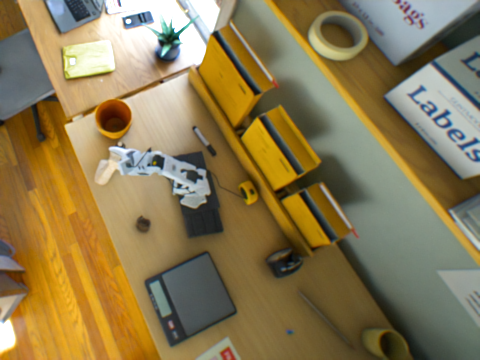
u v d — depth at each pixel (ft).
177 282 3.847
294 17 2.398
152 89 4.983
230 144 4.574
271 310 3.824
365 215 3.655
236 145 4.413
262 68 3.717
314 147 3.997
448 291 3.057
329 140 3.714
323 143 3.824
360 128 3.252
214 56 4.150
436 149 1.968
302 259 3.683
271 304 3.848
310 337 3.717
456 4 1.784
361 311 3.814
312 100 3.715
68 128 4.742
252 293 3.895
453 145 1.871
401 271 3.491
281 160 3.665
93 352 6.021
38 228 6.883
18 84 6.524
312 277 3.957
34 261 6.633
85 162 4.541
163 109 4.850
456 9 1.792
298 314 3.807
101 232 6.843
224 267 4.007
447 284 3.030
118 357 5.988
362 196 3.585
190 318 3.703
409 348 3.844
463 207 1.819
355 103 2.127
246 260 4.036
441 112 1.852
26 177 7.312
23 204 7.080
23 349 6.046
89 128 4.740
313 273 3.974
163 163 3.300
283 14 2.412
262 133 3.811
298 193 3.816
